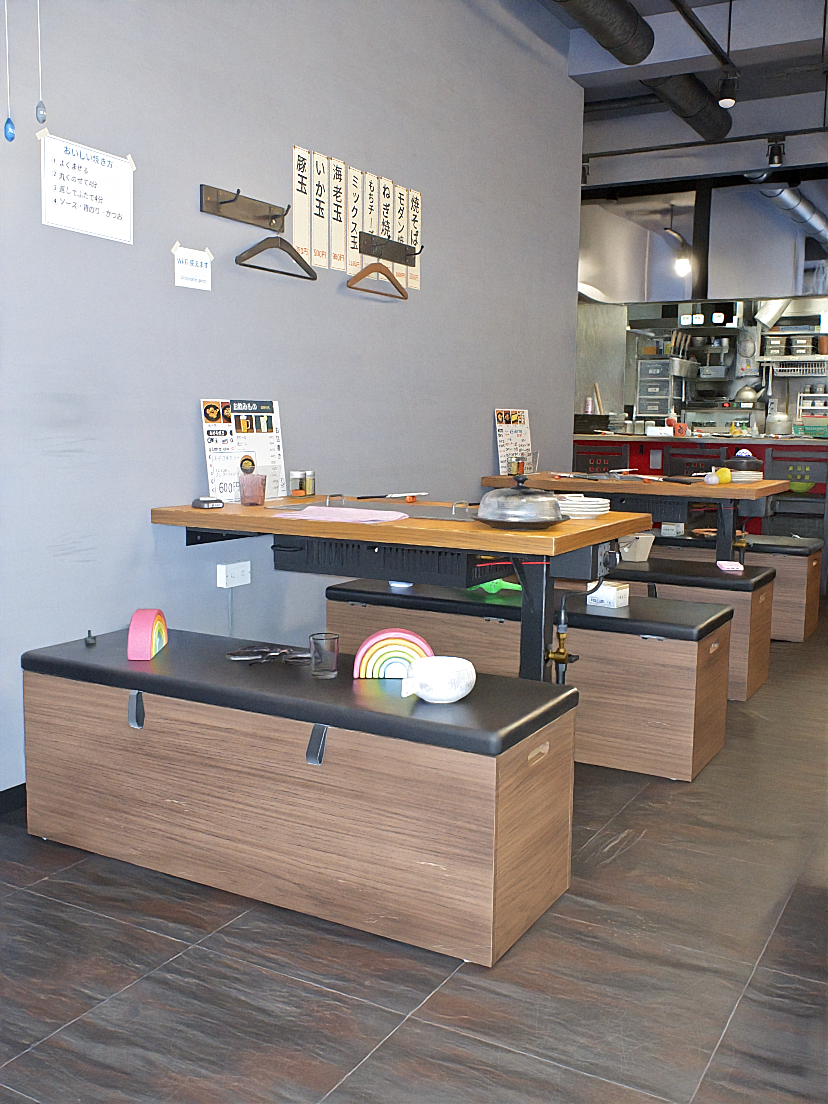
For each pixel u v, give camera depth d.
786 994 1.789
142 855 2.245
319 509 2.796
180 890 2.147
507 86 4.640
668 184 6.545
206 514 2.795
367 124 3.697
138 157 2.768
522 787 1.922
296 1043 1.629
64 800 2.347
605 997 1.771
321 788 1.997
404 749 1.898
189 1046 1.618
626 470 4.994
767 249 6.300
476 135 4.418
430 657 2.056
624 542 3.997
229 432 3.123
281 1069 1.564
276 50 3.232
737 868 2.291
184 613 3.050
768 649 3.941
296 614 3.535
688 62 4.996
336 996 1.763
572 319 5.501
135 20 2.725
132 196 2.757
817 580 4.871
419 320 4.112
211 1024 1.677
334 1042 1.633
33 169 2.481
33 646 2.581
